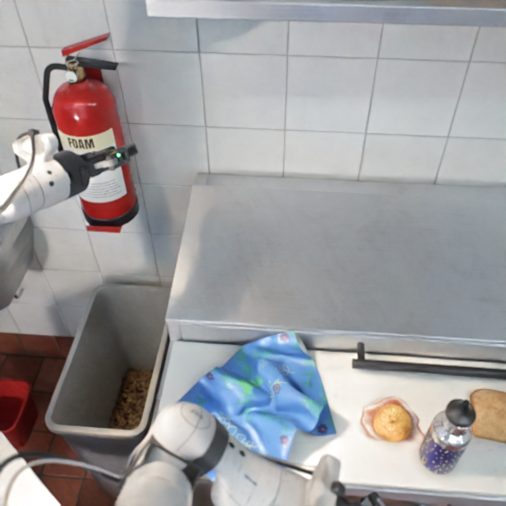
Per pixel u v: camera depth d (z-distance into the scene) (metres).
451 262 1.284
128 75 1.336
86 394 1.741
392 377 1.198
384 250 1.309
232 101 1.362
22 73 1.358
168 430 0.591
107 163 0.909
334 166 1.477
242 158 1.484
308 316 1.209
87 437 1.526
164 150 1.488
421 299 1.228
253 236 1.341
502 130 1.354
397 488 1.047
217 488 0.612
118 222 1.466
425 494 1.040
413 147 1.412
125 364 2.099
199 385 1.163
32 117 1.449
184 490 0.534
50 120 1.313
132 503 0.495
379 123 1.370
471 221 1.354
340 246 1.318
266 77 1.308
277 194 1.419
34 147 0.824
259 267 1.288
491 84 1.271
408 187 1.466
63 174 0.864
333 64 1.270
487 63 1.236
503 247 1.306
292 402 1.093
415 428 1.117
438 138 1.386
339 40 1.228
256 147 1.454
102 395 1.880
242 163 1.496
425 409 1.145
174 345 1.261
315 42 1.236
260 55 1.270
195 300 1.239
